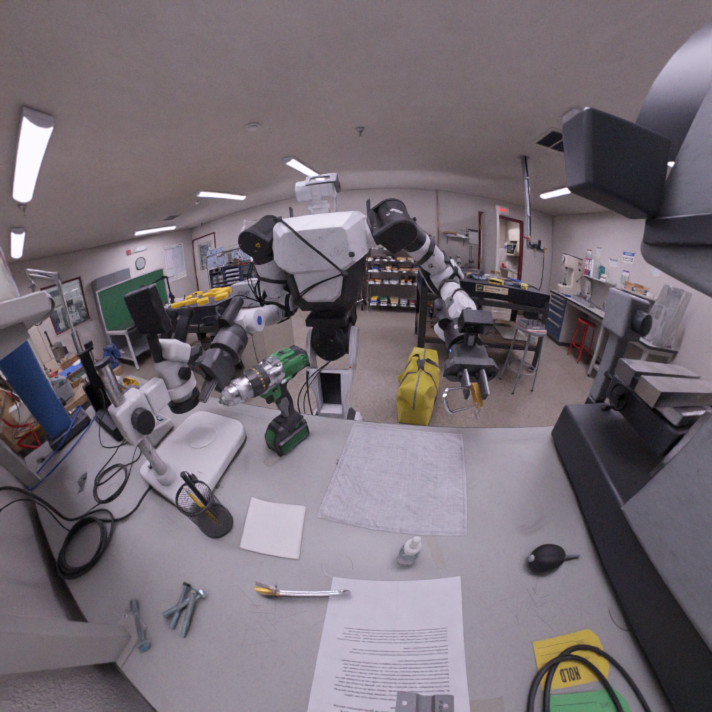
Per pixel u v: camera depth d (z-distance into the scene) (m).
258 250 0.650
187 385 0.424
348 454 0.526
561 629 0.100
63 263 1.647
